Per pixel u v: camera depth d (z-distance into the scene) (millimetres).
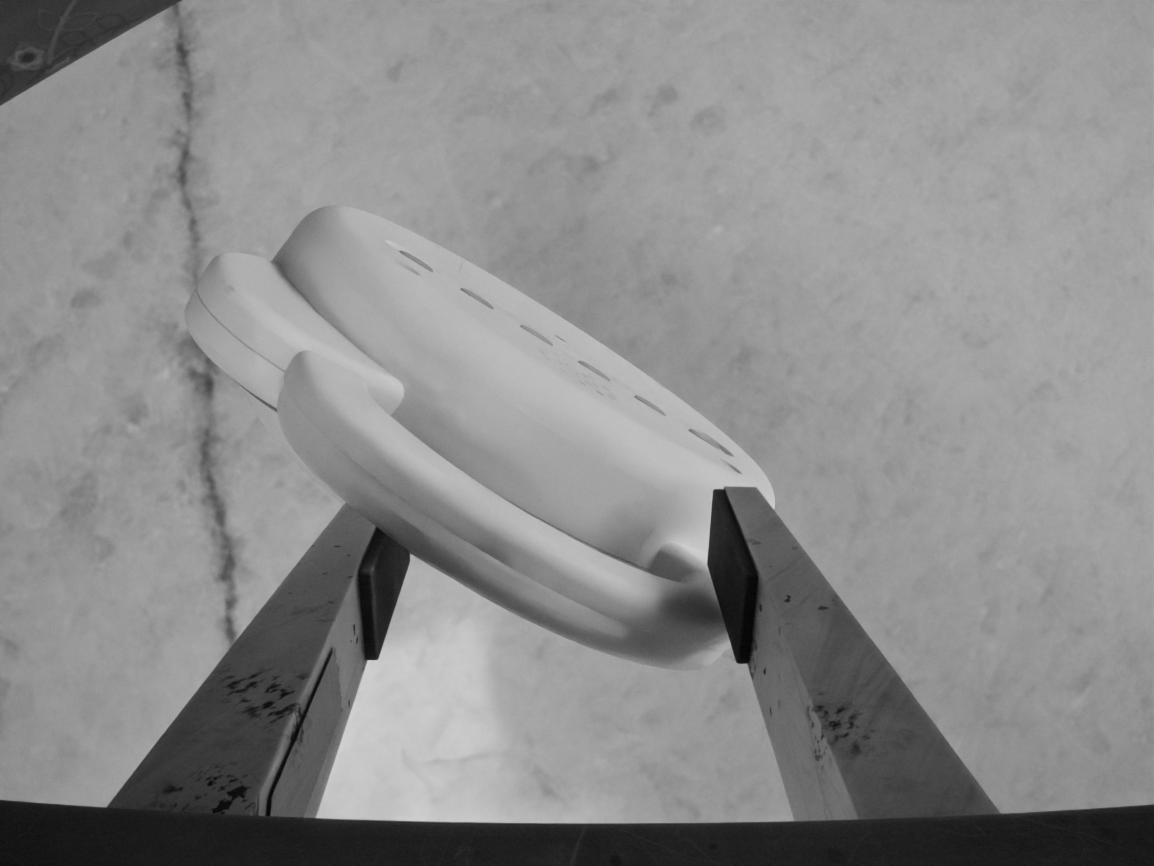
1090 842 54
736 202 469
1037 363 465
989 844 55
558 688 439
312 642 113
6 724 428
